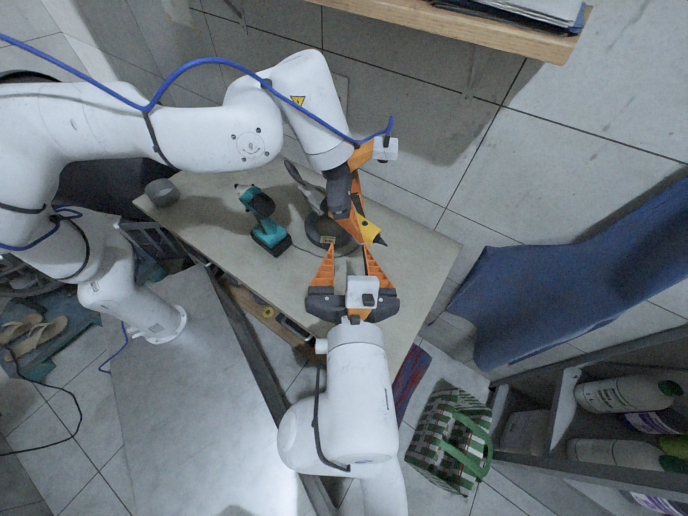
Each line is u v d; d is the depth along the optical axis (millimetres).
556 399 862
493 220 719
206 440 659
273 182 971
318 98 317
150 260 1532
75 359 1352
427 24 354
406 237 844
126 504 1057
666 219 459
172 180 962
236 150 294
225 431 671
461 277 946
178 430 669
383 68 616
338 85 701
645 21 371
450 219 800
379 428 248
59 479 1093
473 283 918
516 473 1066
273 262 778
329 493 1092
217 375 743
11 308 1350
